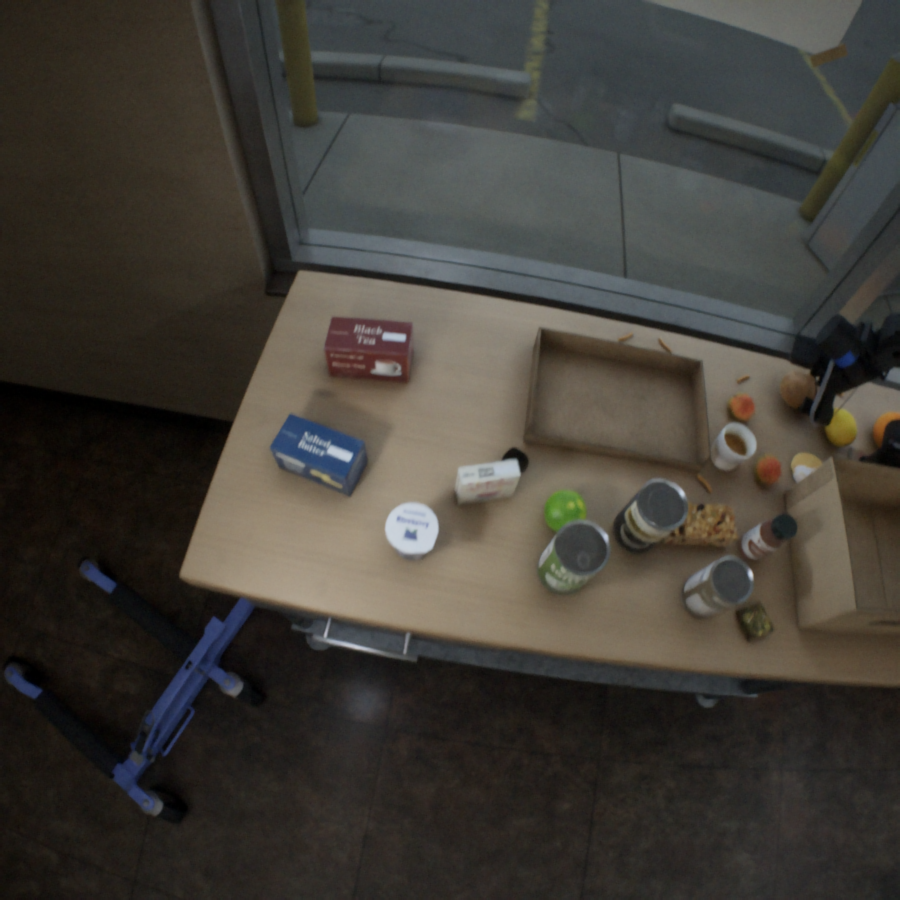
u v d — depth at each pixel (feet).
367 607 2.447
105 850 3.948
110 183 2.962
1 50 2.111
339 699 4.791
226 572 2.476
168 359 4.759
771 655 2.410
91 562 4.753
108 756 4.031
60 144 2.694
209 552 2.513
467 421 2.914
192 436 5.926
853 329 2.343
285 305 3.220
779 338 3.617
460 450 2.834
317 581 2.487
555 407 2.953
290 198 3.358
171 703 4.202
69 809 4.071
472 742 4.680
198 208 3.107
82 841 3.954
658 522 2.324
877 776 4.516
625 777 4.568
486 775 4.549
